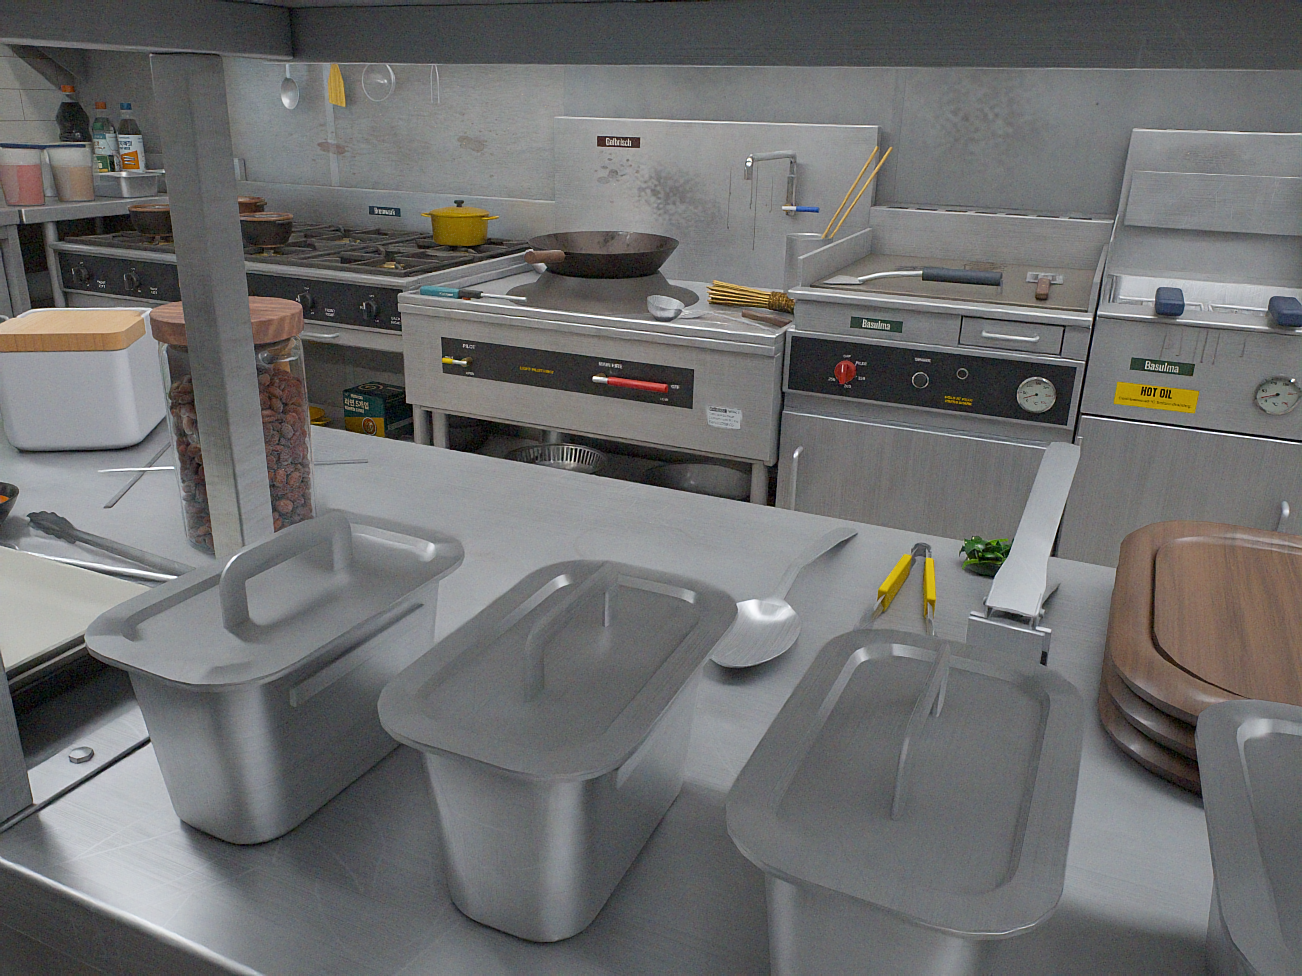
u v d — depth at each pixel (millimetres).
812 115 2628
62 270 2873
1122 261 2331
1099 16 405
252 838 467
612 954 417
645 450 3134
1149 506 1879
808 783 367
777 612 678
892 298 1959
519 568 759
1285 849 339
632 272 2373
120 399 970
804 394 2091
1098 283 1843
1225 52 392
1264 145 2154
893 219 2549
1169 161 2234
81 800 501
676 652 444
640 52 485
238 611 468
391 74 3016
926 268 2069
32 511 842
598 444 3199
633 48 486
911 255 2558
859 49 445
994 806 357
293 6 551
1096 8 405
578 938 425
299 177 3363
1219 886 316
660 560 777
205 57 512
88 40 455
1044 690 422
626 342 2165
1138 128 2340
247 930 425
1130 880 464
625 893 450
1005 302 1976
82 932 447
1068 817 346
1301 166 2139
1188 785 522
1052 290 2110
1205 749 385
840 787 365
